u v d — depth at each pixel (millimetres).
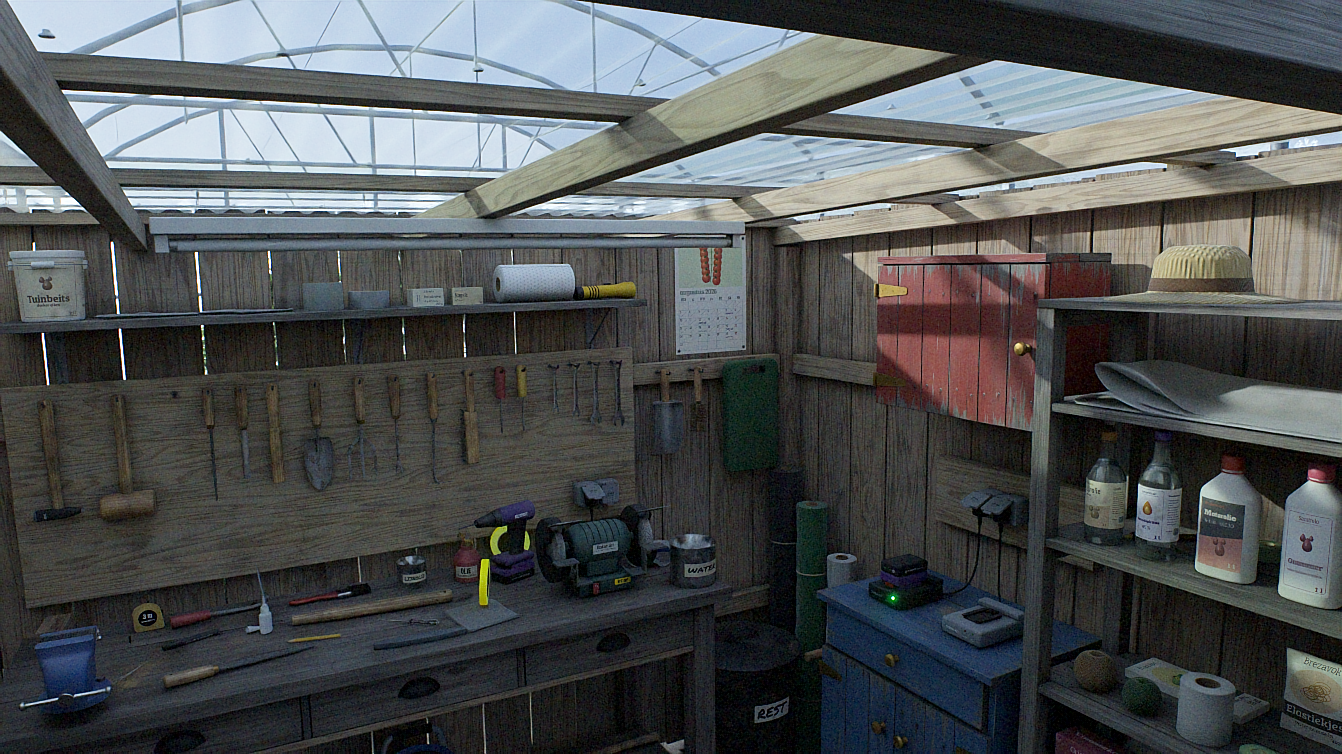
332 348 2542
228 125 1266
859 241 2929
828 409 3145
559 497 2870
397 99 1019
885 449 2898
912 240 2713
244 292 2415
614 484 2890
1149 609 2101
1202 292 1639
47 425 2125
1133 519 2011
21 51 672
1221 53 409
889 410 2864
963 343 2195
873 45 745
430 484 2661
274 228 1596
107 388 2229
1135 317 1965
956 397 2229
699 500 3204
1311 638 1779
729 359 3147
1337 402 1565
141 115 1226
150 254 2296
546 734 3009
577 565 2378
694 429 3025
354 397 2475
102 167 1254
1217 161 1806
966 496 2418
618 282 2956
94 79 875
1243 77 463
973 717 2041
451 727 2841
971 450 2575
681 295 3074
